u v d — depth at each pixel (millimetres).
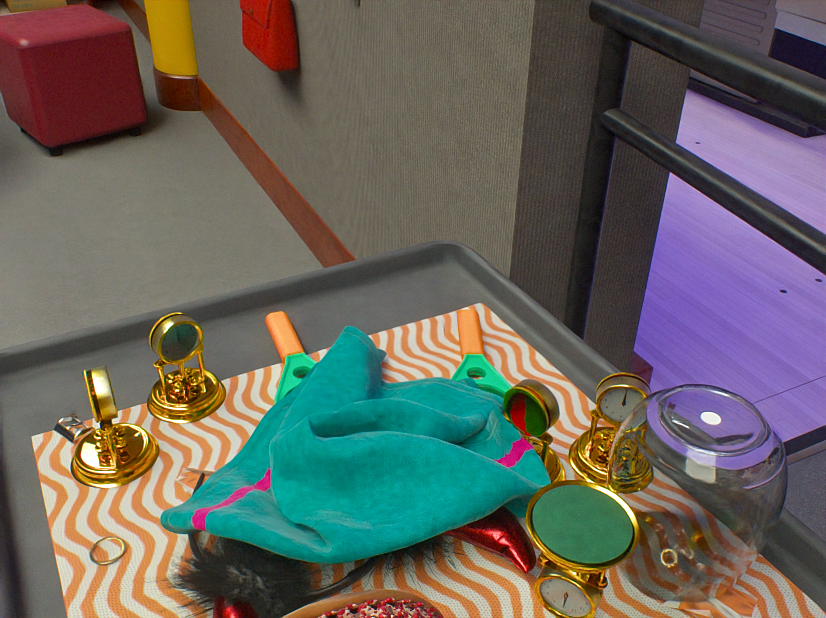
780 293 2156
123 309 2061
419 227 1608
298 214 2354
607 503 422
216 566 445
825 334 1998
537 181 1249
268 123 2440
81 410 591
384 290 734
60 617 446
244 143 2752
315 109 2014
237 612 426
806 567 475
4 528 492
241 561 448
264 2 1942
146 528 498
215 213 2519
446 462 478
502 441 530
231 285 2165
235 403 598
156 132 3081
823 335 1994
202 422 580
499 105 1229
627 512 419
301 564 476
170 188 2667
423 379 601
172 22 3098
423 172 1530
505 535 471
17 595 455
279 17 1946
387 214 1745
